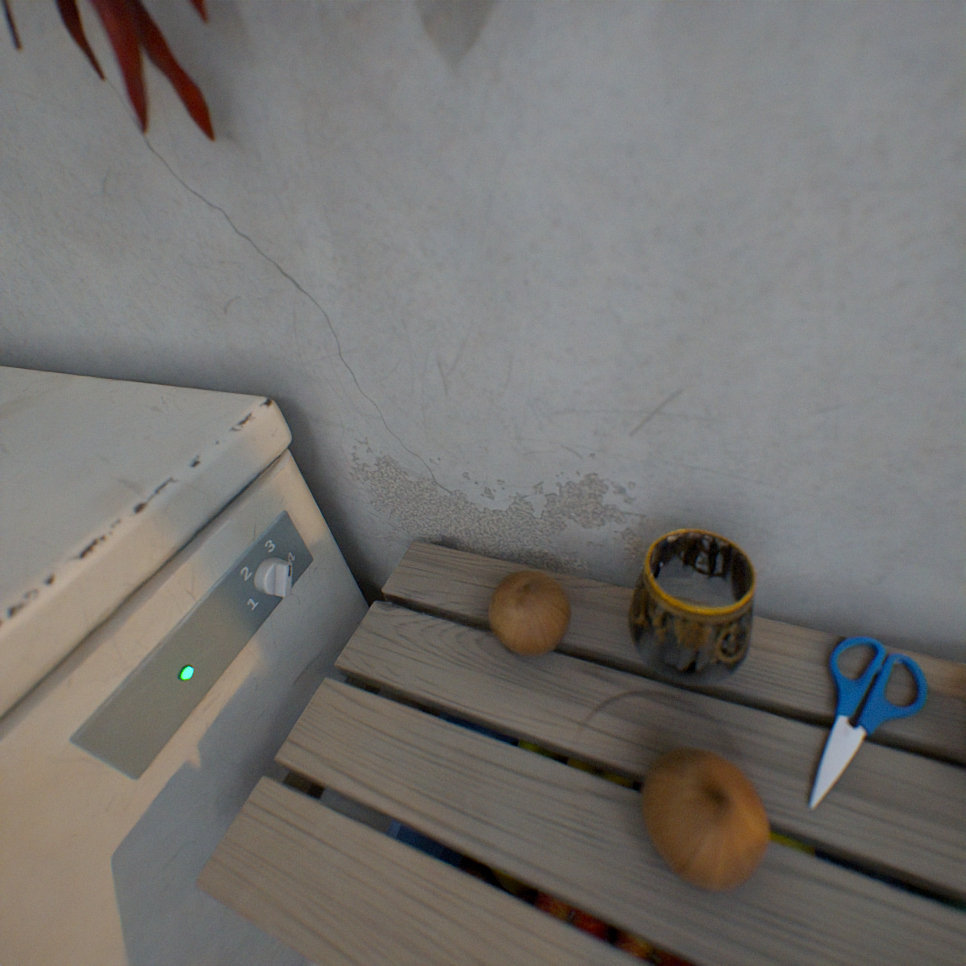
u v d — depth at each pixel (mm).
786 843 486
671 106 237
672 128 243
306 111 304
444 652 423
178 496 369
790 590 406
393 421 456
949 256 234
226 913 479
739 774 285
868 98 211
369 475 524
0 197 462
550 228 294
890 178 225
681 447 358
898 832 292
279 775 522
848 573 373
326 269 375
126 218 419
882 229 237
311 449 535
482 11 241
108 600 333
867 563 361
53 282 516
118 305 500
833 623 412
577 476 414
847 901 273
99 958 367
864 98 212
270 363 469
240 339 463
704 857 259
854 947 259
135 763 367
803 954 260
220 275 420
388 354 406
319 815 342
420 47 260
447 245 326
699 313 293
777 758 329
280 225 365
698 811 265
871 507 332
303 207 348
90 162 394
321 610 547
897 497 320
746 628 324
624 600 436
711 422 336
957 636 373
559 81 247
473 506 491
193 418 428
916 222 231
